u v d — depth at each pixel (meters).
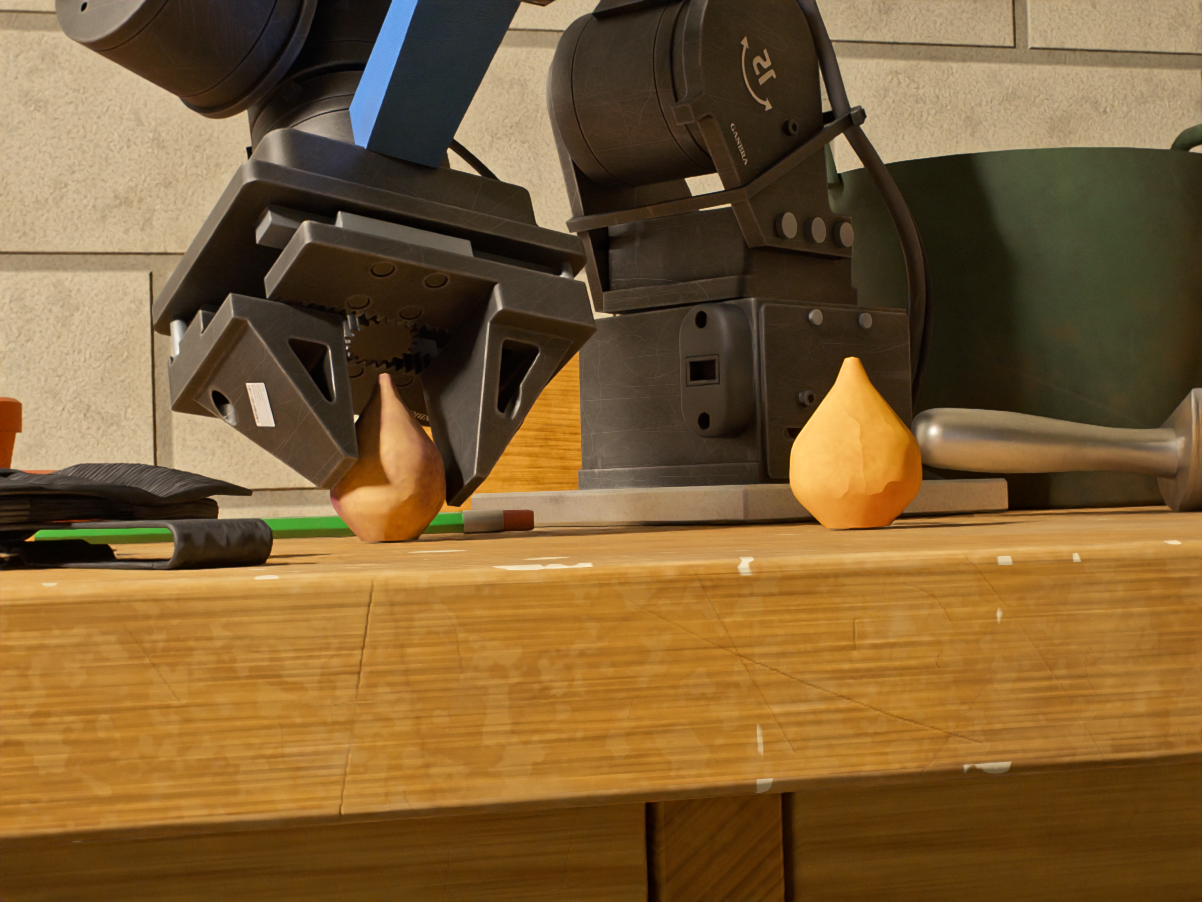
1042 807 0.355
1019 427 0.624
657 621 0.305
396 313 0.508
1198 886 0.362
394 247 0.490
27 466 0.952
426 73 0.498
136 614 0.284
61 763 0.281
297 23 0.520
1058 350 0.776
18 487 0.346
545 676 0.300
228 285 0.511
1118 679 0.326
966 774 0.319
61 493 0.350
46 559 0.369
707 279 0.680
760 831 0.340
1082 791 0.357
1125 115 1.115
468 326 0.514
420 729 0.295
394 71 0.494
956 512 0.693
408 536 0.498
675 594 0.306
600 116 0.678
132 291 0.967
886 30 1.078
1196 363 0.801
